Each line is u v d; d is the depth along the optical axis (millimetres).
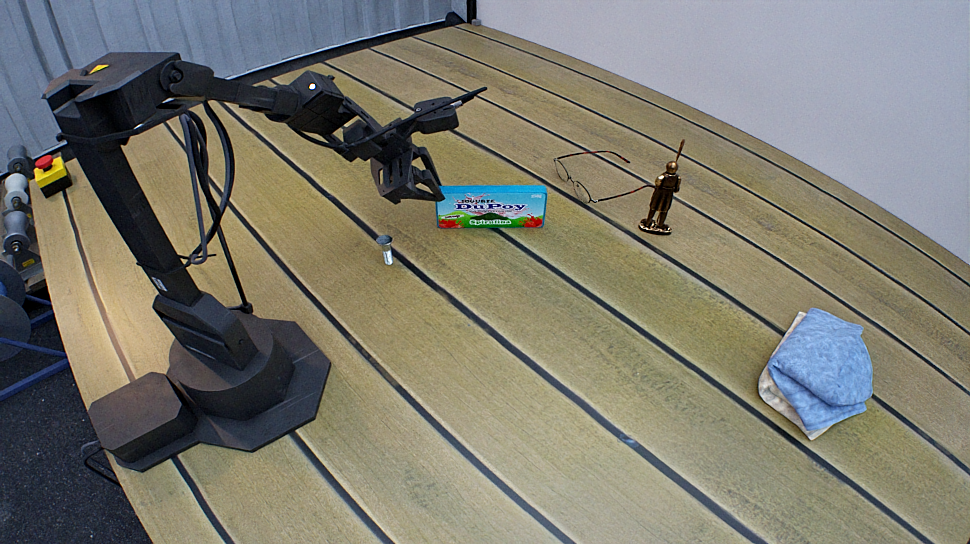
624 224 845
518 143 1008
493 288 750
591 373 650
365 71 1254
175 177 954
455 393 632
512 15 1375
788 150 1004
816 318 660
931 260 786
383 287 752
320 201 889
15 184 1782
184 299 476
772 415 594
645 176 937
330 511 520
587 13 1189
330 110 588
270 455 566
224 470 548
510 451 577
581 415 608
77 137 326
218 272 773
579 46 1275
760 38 903
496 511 524
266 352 576
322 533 500
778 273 767
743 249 805
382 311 722
